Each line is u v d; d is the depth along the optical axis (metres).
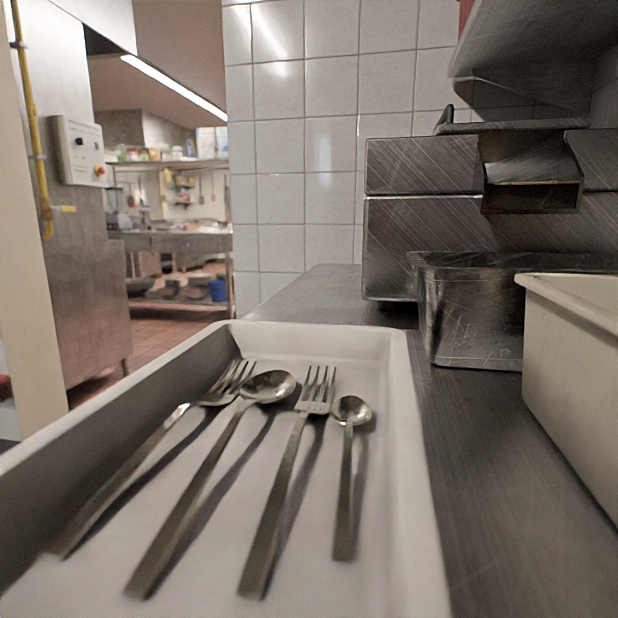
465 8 0.855
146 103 5.308
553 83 0.915
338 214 1.183
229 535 0.173
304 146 1.159
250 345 0.391
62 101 1.920
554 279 0.293
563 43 0.805
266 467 0.220
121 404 0.237
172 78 4.281
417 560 0.121
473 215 0.512
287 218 1.218
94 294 2.249
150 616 0.138
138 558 0.162
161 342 3.305
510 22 0.716
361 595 0.146
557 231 0.496
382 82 1.076
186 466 0.221
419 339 0.464
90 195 2.129
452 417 0.285
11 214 1.578
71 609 0.141
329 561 0.160
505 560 0.167
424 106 1.069
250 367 0.365
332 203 1.179
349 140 1.128
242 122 1.177
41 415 1.762
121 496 0.198
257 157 1.192
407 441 0.185
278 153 1.177
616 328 0.162
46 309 1.763
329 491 0.201
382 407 0.284
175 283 4.324
